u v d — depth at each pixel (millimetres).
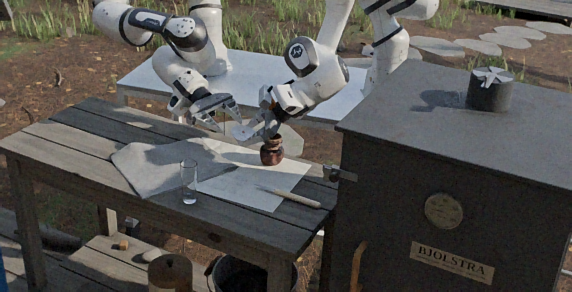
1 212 2688
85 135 1909
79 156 1801
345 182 1298
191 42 1769
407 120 1284
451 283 1274
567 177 1117
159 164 1765
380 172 1251
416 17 2009
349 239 1349
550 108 1369
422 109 1333
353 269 1312
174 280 1869
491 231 1189
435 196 1202
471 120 1299
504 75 1349
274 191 1671
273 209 1618
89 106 2081
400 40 2060
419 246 1275
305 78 1658
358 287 1370
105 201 1735
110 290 2069
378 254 1330
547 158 1174
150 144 1812
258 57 2474
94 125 1967
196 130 1972
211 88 2197
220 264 1888
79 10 5111
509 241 1180
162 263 1931
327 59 1646
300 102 1658
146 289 2082
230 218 1576
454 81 1475
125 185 1682
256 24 5236
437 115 1311
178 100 1806
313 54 1651
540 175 1118
